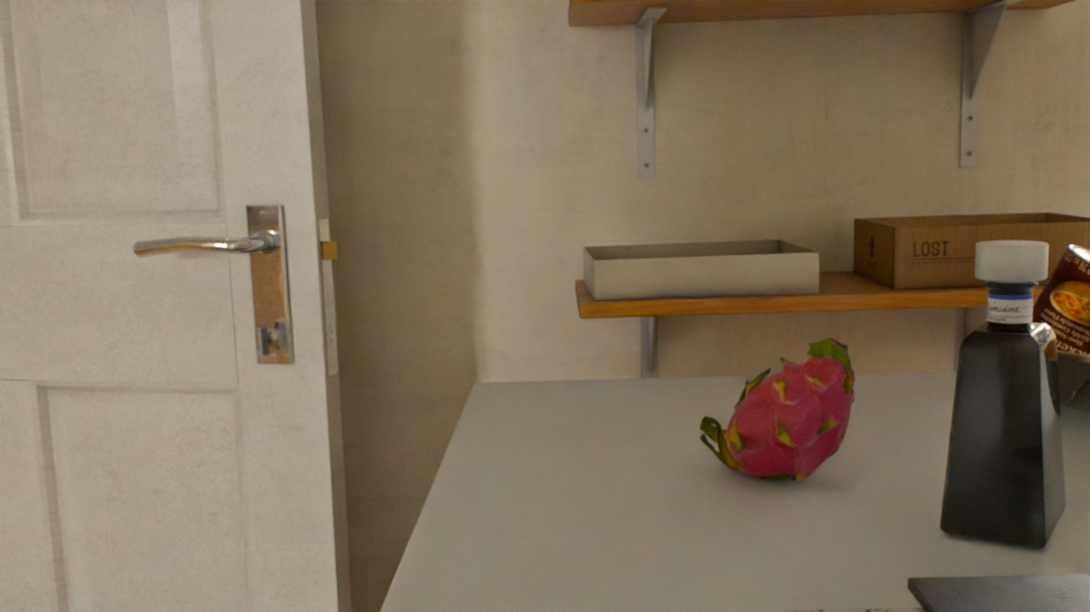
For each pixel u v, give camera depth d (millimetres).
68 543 1291
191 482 1229
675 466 825
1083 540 654
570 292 1401
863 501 735
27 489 1281
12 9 1206
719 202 1385
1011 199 1384
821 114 1369
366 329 1409
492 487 786
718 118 1370
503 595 596
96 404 1251
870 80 1363
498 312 1405
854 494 750
